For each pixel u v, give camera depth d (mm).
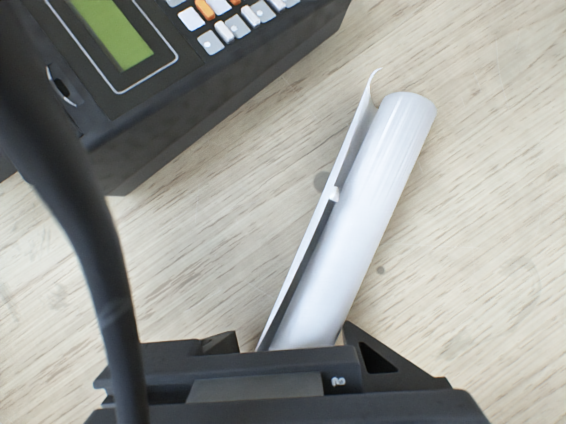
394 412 63
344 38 165
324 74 164
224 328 155
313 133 161
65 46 112
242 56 120
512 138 156
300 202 159
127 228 162
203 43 117
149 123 116
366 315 152
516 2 162
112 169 126
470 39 161
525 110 157
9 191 167
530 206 152
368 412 64
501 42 160
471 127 157
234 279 157
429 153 157
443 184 156
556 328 147
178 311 157
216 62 116
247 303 156
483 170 155
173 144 143
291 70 165
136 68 113
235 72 126
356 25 165
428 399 65
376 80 162
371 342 118
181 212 161
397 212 156
